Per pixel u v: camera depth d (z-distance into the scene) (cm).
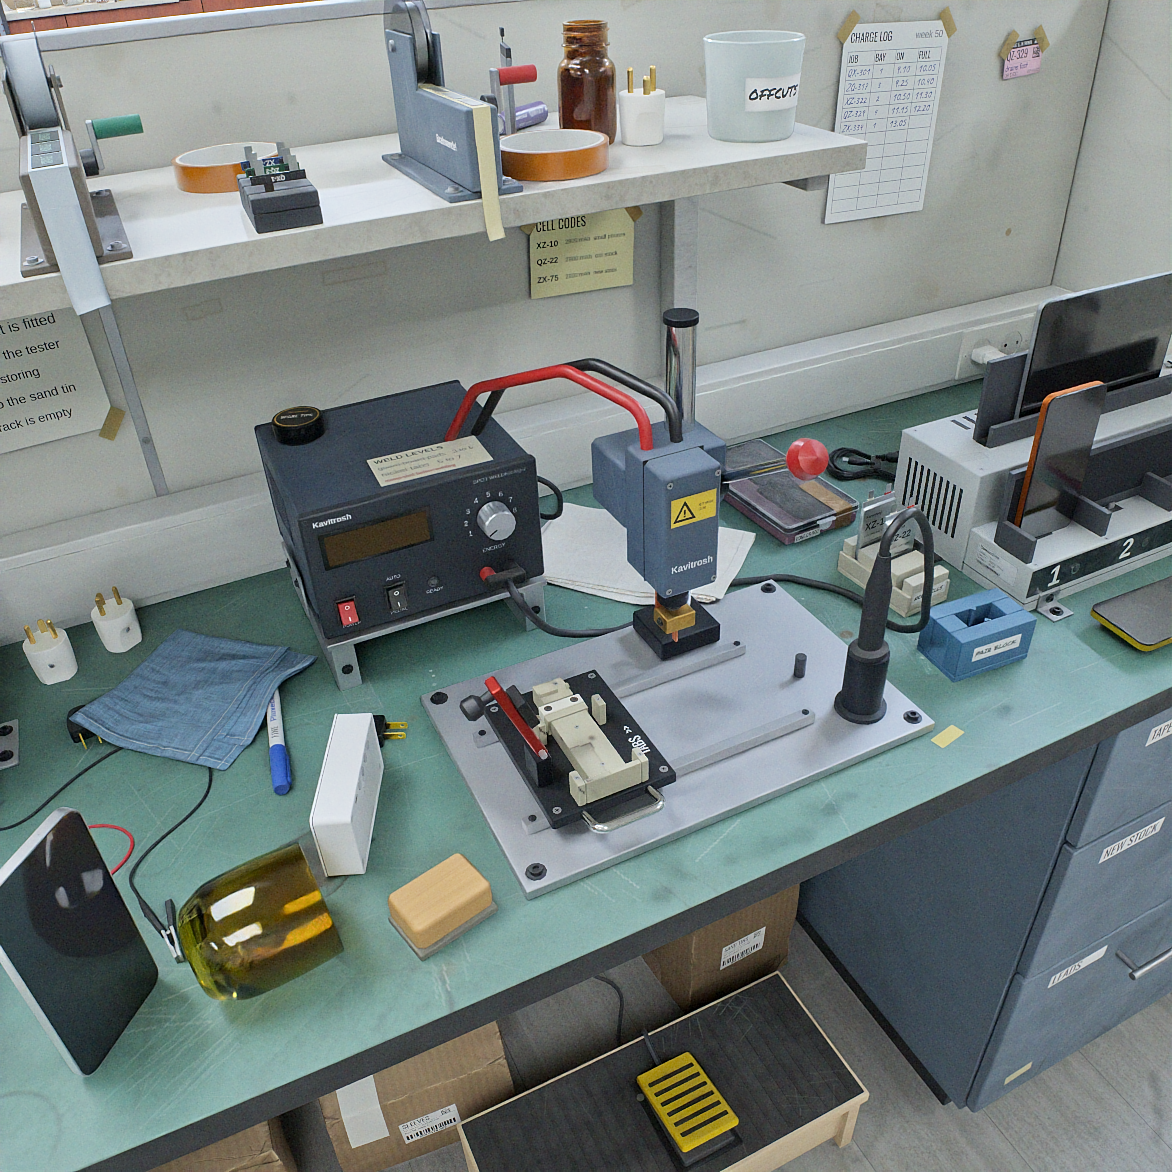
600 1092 123.0
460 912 65.1
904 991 132.8
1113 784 92.0
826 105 108.9
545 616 94.7
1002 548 91.5
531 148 78.5
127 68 79.2
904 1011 134.2
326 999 62.6
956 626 83.9
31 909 52.3
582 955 64.7
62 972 55.1
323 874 70.7
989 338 130.4
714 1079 123.8
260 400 98.3
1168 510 95.7
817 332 124.7
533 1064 141.5
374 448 85.9
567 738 74.5
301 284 94.3
